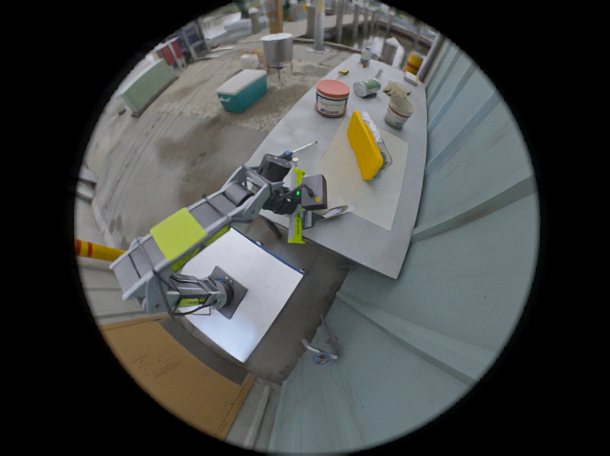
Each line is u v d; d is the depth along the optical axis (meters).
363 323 0.599
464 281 0.230
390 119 0.626
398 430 0.109
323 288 1.293
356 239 0.535
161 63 1.557
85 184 1.286
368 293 0.726
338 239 0.534
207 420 0.348
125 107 2.316
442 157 0.484
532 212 0.094
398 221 0.551
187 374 0.620
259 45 2.506
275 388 0.980
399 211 0.559
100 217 1.398
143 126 1.848
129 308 0.736
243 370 1.047
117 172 1.604
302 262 1.339
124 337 0.461
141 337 0.598
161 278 0.165
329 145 0.617
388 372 0.279
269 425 0.505
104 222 1.379
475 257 0.223
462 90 0.331
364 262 0.518
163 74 1.826
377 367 0.333
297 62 2.109
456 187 0.370
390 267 0.514
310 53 2.254
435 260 0.372
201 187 1.488
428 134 0.690
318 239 0.534
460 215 0.301
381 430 0.133
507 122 0.141
